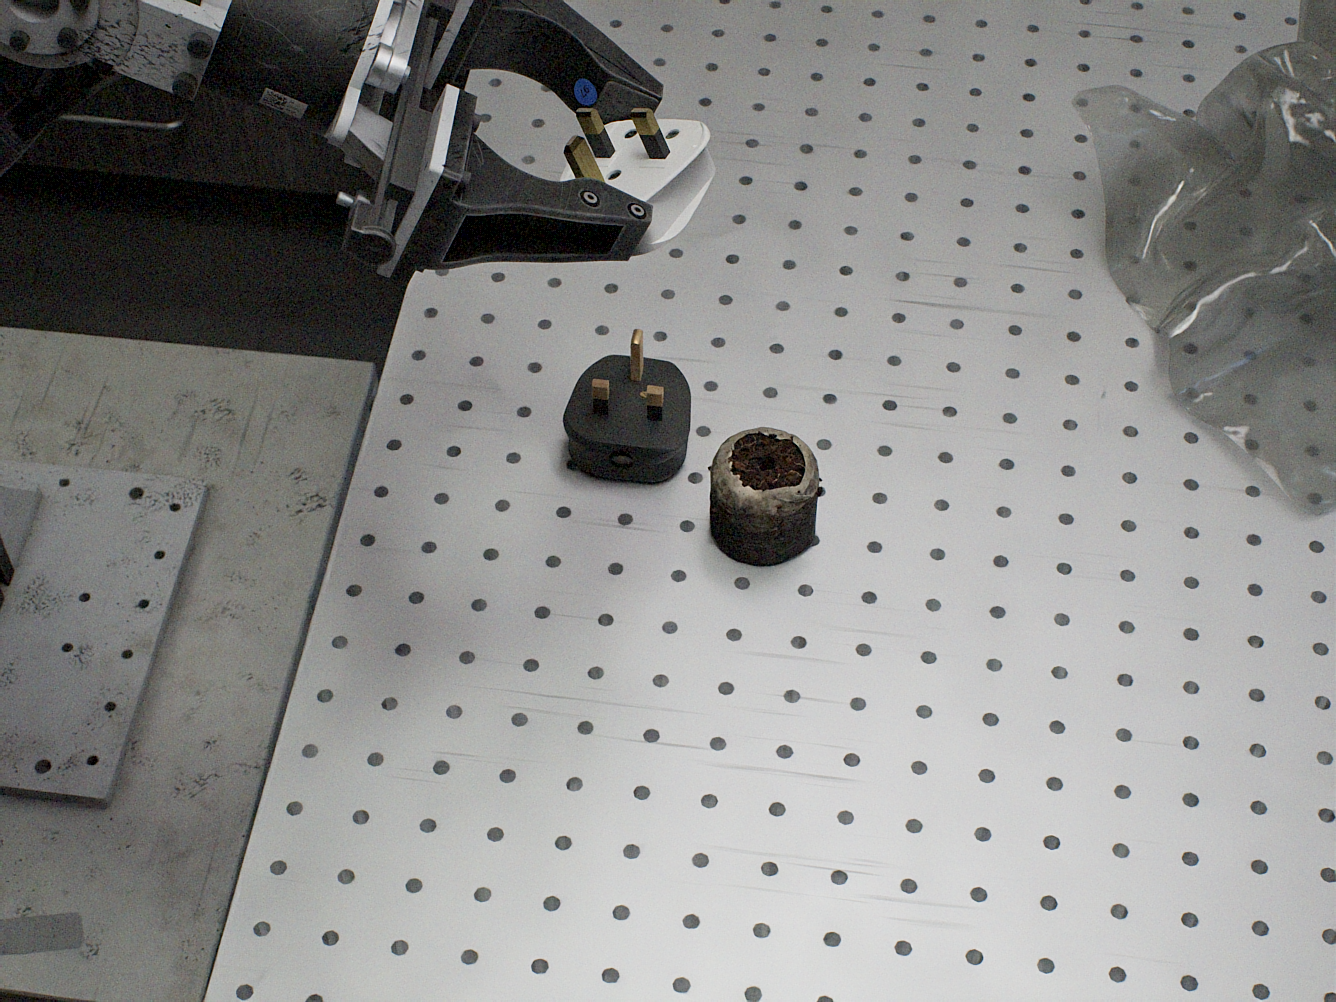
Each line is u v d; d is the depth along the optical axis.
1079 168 1.025
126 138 1.970
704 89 1.059
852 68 1.067
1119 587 0.882
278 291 2.065
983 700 0.851
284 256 2.091
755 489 0.862
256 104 0.684
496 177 0.665
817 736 0.842
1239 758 0.835
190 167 1.988
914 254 0.993
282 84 0.673
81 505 1.308
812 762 0.836
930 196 1.015
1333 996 0.778
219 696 1.239
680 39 1.081
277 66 0.668
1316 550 0.900
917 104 1.052
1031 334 0.964
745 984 0.781
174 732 1.225
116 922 1.155
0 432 1.355
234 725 1.227
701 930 0.794
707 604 0.879
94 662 1.241
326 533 1.307
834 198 1.014
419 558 0.894
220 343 2.026
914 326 0.967
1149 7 1.093
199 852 1.180
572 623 0.875
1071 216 1.006
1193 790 0.826
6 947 1.146
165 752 1.217
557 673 0.861
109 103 1.938
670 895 0.803
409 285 0.984
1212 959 0.785
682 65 1.069
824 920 0.796
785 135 1.040
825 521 0.904
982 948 0.789
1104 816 0.820
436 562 0.893
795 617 0.875
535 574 0.889
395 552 0.896
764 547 0.879
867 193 1.016
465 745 0.841
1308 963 0.783
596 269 0.989
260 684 1.243
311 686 0.858
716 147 1.035
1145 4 1.095
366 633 0.873
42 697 1.227
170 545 1.290
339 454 1.342
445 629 0.873
